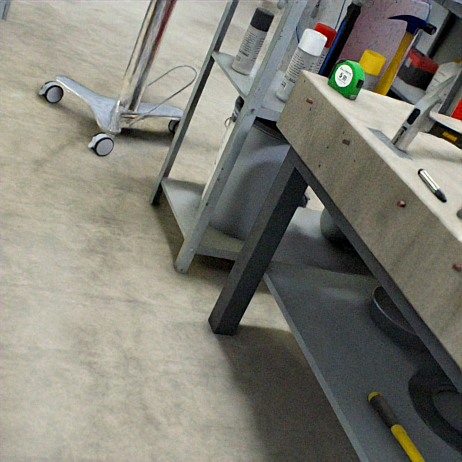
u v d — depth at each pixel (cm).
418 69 495.1
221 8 559.3
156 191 245.5
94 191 240.7
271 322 216.3
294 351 208.3
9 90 281.0
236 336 203.3
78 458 146.4
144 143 289.2
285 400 188.0
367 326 189.9
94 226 222.4
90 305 189.2
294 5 183.9
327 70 228.0
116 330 184.8
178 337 192.5
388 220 136.4
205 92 373.0
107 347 178.0
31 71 305.6
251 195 221.5
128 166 266.3
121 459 150.5
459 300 117.4
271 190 185.4
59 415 153.8
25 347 166.9
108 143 262.3
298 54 203.9
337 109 158.0
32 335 171.1
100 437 153.2
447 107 265.3
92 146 260.6
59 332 175.7
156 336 189.2
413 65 528.0
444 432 162.8
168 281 213.0
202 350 191.9
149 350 183.4
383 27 301.9
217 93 379.4
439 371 184.3
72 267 200.1
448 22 535.7
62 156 252.6
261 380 191.1
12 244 198.1
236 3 221.0
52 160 247.3
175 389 175.0
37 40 339.9
